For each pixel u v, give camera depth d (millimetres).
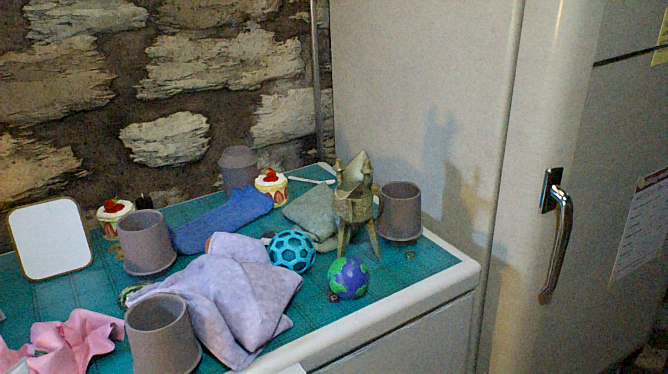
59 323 732
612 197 1030
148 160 1252
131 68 1168
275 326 736
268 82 1364
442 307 917
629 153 995
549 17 775
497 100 907
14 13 1005
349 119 1360
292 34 1345
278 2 1278
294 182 1236
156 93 1197
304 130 1460
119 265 952
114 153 1213
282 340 764
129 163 1243
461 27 931
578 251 1041
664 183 1136
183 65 1203
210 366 724
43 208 909
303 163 1534
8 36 1015
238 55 1269
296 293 861
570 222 888
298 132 1451
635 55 869
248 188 1125
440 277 888
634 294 1308
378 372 880
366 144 1323
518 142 893
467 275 906
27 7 1006
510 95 897
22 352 726
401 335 875
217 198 1176
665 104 996
